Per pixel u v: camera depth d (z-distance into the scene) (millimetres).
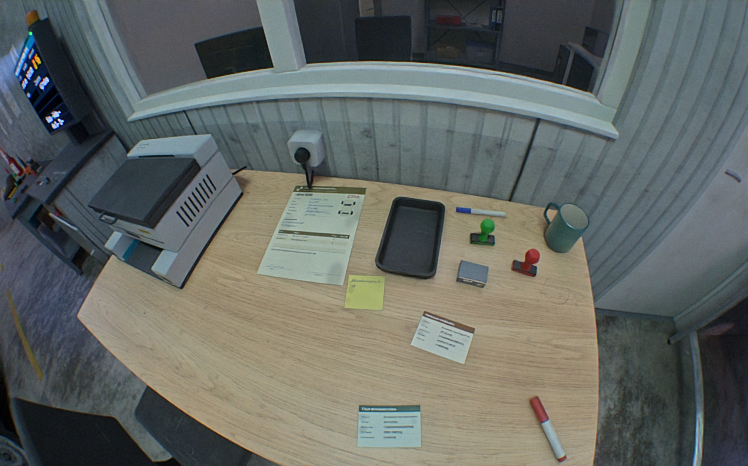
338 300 546
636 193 504
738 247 479
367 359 469
